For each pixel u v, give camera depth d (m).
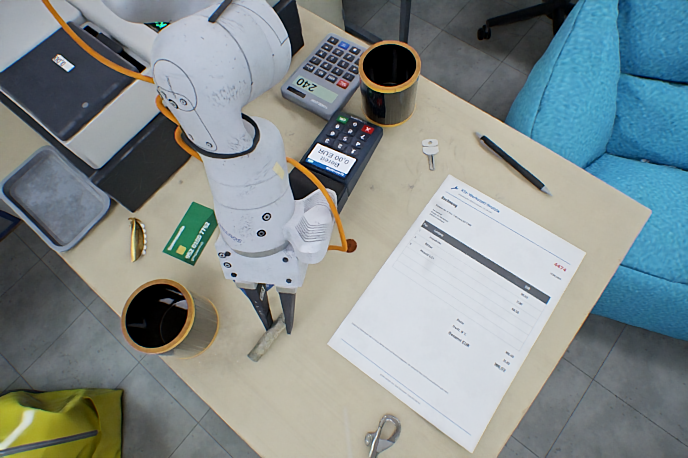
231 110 0.301
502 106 1.779
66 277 1.648
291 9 0.662
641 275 1.176
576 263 0.584
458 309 0.573
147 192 0.648
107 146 0.553
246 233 0.398
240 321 0.589
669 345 1.415
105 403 1.358
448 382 0.543
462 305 0.575
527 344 0.552
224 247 0.442
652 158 1.319
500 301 0.573
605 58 1.175
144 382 1.491
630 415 1.352
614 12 1.156
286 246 0.438
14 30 0.553
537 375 0.540
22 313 1.609
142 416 1.452
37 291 1.636
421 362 0.553
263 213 0.388
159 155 0.623
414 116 0.685
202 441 1.412
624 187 1.222
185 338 0.505
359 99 0.703
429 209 0.626
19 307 1.619
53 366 1.531
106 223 0.656
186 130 0.336
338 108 0.683
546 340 0.553
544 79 1.237
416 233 0.614
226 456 1.391
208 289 0.608
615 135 1.331
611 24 1.157
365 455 0.522
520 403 0.530
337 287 0.596
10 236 1.727
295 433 0.536
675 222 1.160
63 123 0.496
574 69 1.191
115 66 0.379
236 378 0.563
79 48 0.536
